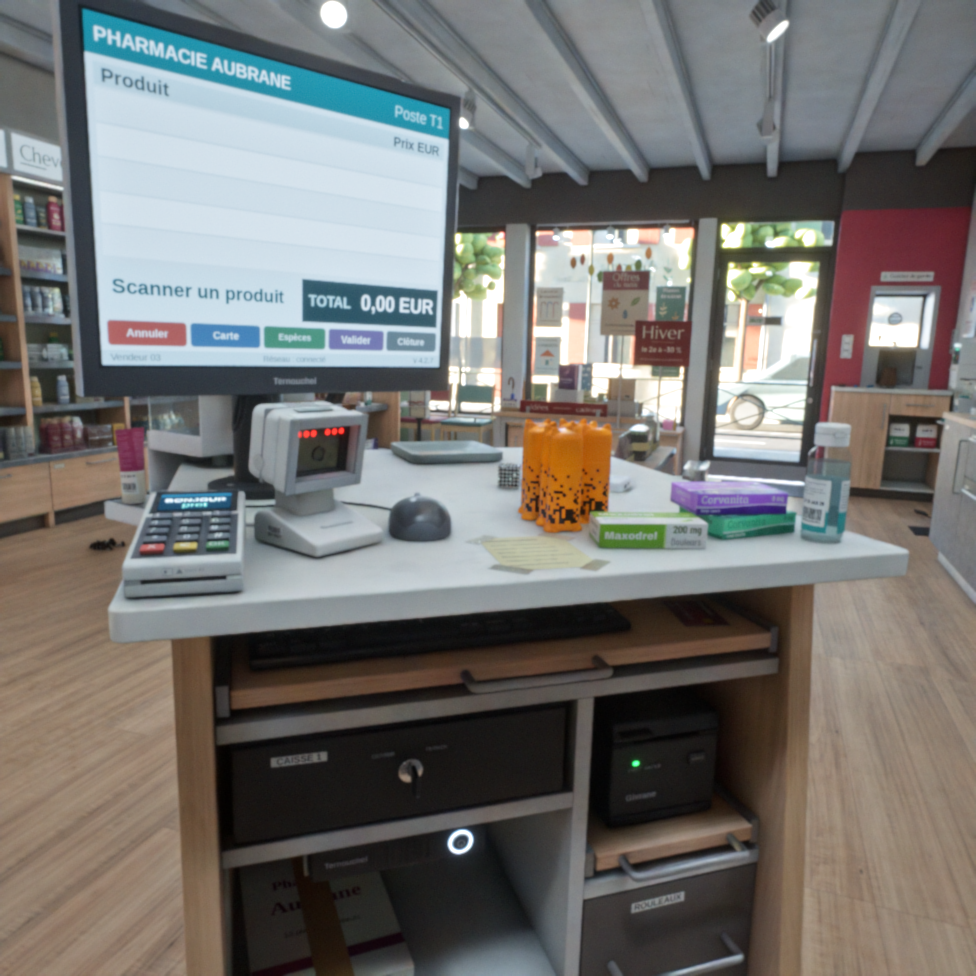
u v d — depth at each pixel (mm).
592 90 4915
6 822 1907
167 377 720
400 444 1321
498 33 4215
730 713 951
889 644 3255
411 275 867
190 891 661
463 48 4350
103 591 3662
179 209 695
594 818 898
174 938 1553
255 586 579
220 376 752
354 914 924
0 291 4641
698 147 5948
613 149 6573
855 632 3387
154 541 565
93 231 655
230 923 844
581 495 813
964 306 6212
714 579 670
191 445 1094
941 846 1912
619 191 7335
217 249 724
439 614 595
